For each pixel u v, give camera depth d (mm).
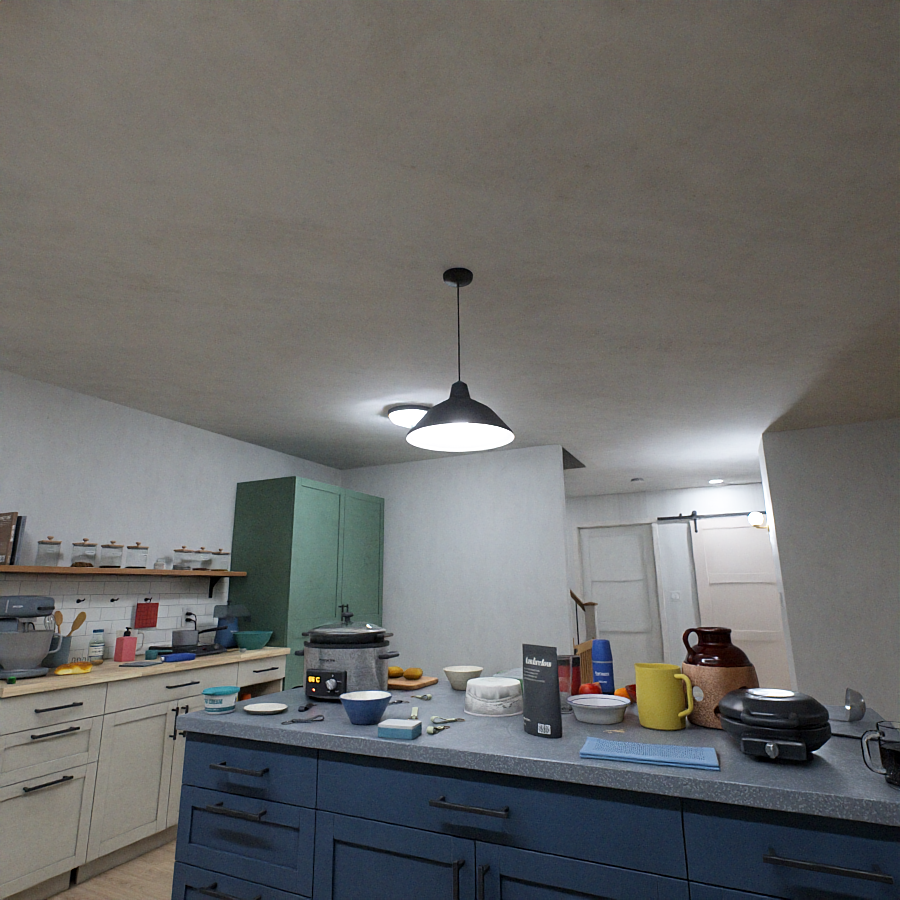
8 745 2324
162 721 2955
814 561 4092
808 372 3161
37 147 1504
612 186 1675
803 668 3990
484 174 1621
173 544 3801
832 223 1859
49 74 1293
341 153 1537
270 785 1540
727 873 1066
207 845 1598
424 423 1863
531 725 1442
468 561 4794
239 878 1526
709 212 1797
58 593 3109
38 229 1843
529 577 4538
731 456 5193
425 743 1368
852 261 2079
